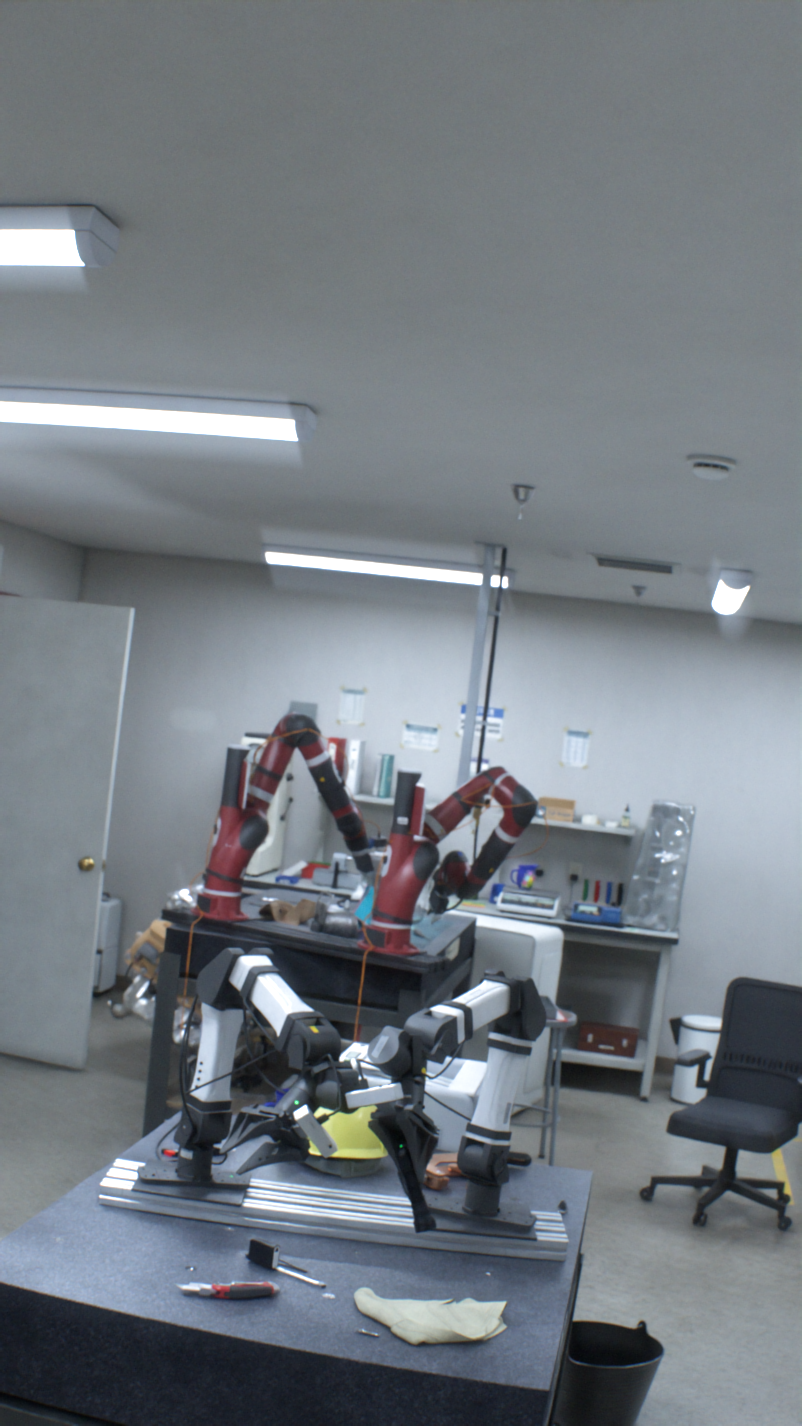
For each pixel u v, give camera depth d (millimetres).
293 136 1914
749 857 8362
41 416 3969
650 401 3282
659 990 7737
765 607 7637
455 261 2420
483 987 2700
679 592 7476
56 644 7056
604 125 1743
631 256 2263
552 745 8558
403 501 5448
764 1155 6846
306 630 8806
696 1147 6907
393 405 3708
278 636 8833
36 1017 7048
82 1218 2599
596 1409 3740
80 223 2288
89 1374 2213
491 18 1478
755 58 1473
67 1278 2304
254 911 6145
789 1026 6156
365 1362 2139
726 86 1563
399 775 5273
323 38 1580
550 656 8567
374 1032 7408
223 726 8881
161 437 4596
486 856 5567
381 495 5359
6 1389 2237
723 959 8377
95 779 7004
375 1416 2135
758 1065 6190
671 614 8455
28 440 4915
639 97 1638
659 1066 8423
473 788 5515
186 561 8935
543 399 3418
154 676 8957
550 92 1664
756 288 2324
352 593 8763
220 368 3486
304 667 8805
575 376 3144
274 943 5398
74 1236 2501
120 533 7898
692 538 5432
